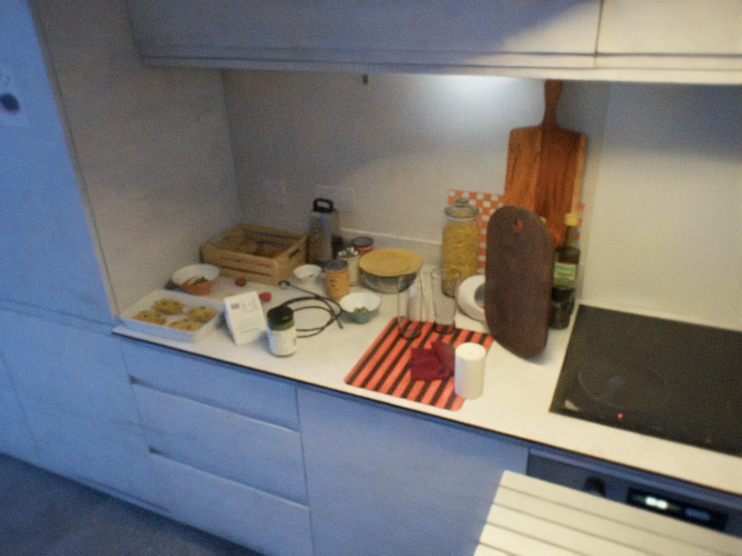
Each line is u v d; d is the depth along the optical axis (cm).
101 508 232.9
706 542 109.6
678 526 112.8
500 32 125.8
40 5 140.8
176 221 193.7
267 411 165.4
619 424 132.2
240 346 166.0
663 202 161.7
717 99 146.6
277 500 181.3
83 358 191.5
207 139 201.1
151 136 178.3
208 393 172.8
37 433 225.6
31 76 147.6
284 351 158.3
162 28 160.9
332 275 183.0
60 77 148.3
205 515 201.8
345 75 184.3
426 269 200.8
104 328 182.6
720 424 131.2
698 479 118.3
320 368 155.5
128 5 162.2
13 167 165.2
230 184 216.2
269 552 209.2
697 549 108.3
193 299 183.5
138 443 199.7
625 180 163.2
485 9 125.3
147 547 216.2
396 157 189.1
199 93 194.1
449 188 186.2
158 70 176.7
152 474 204.5
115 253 172.8
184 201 195.6
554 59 125.1
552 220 171.7
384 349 162.0
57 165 157.5
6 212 175.2
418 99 178.1
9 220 176.2
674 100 150.4
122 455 207.3
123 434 201.2
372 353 160.5
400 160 188.9
